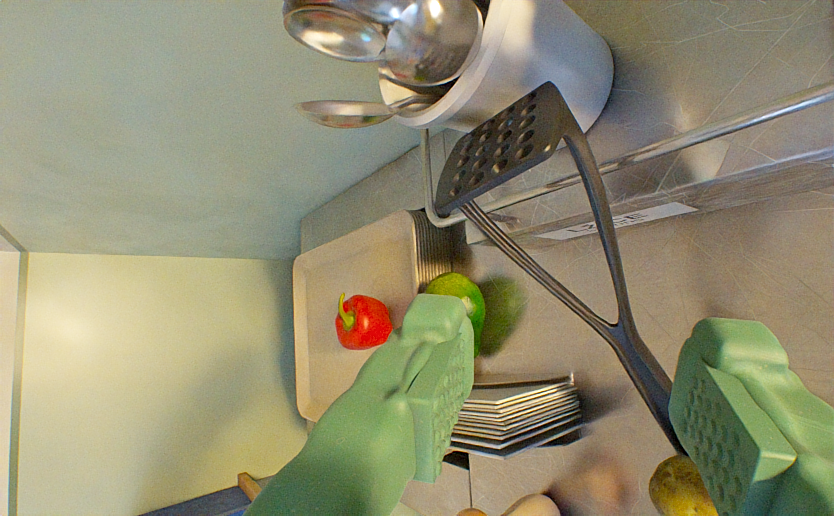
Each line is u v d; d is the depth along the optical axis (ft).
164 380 4.182
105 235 3.272
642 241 1.129
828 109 0.609
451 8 0.489
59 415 3.643
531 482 1.413
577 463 1.275
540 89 0.679
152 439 4.052
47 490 3.529
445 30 0.496
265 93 1.460
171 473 4.114
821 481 0.193
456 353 0.321
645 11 0.827
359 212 2.450
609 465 1.192
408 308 0.343
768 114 0.530
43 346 3.635
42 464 3.531
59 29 1.078
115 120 1.558
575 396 1.264
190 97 1.446
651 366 0.852
